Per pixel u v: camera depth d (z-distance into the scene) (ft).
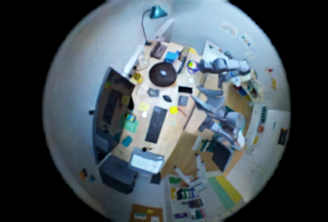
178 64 2.188
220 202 1.349
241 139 0.875
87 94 0.941
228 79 1.675
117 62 1.447
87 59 0.590
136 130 2.252
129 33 1.105
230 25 1.012
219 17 0.932
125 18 0.597
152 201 2.495
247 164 4.280
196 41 3.458
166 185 4.076
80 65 0.511
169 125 2.311
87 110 1.047
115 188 1.428
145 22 1.201
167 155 2.389
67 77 0.346
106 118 0.990
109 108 1.009
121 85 1.128
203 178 3.498
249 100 4.589
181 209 1.923
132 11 0.520
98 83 1.158
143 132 2.272
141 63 1.976
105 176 1.360
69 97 0.503
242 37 1.164
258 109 4.468
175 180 4.655
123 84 1.179
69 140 0.515
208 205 1.792
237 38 1.476
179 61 2.182
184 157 5.074
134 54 1.728
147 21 1.222
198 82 2.276
